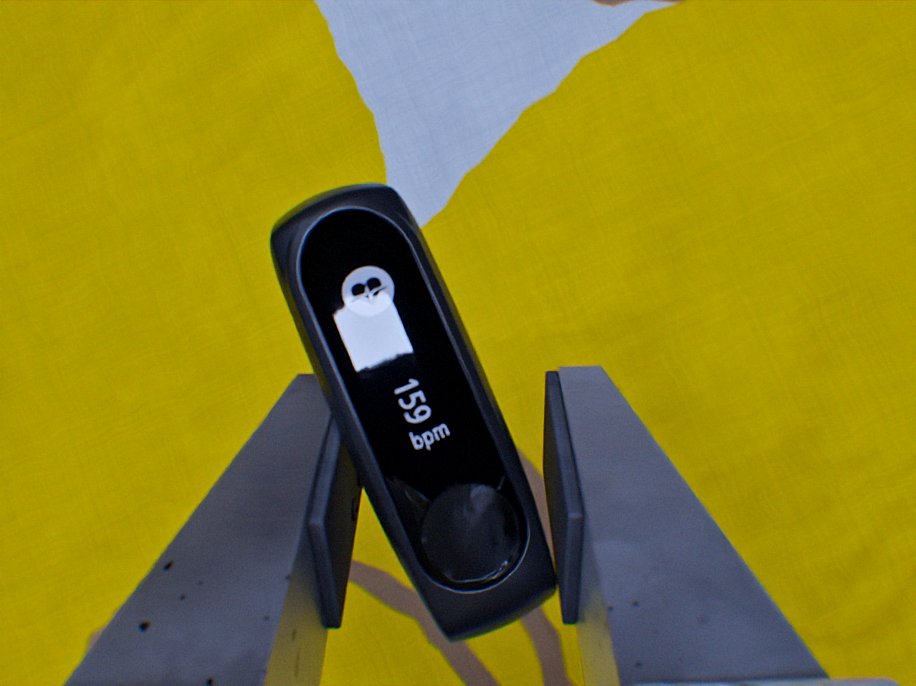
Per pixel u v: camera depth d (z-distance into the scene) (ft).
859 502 0.993
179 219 1.103
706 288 1.034
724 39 1.063
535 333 1.047
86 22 1.143
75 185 1.120
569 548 0.323
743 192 1.041
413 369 0.343
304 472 0.336
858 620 0.979
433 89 1.090
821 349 1.014
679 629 0.260
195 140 1.112
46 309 1.105
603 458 0.337
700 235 1.041
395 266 0.351
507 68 1.084
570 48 1.079
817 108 1.044
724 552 0.288
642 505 0.312
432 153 1.081
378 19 1.106
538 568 0.352
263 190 1.096
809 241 1.028
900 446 0.995
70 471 1.081
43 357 1.096
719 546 0.291
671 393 1.025
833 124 1.040
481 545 0.348
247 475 0.336
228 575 0.287
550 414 0.379
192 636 0.264
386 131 1.090
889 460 0.994
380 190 0.362
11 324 1.098
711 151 1.050
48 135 1.131
